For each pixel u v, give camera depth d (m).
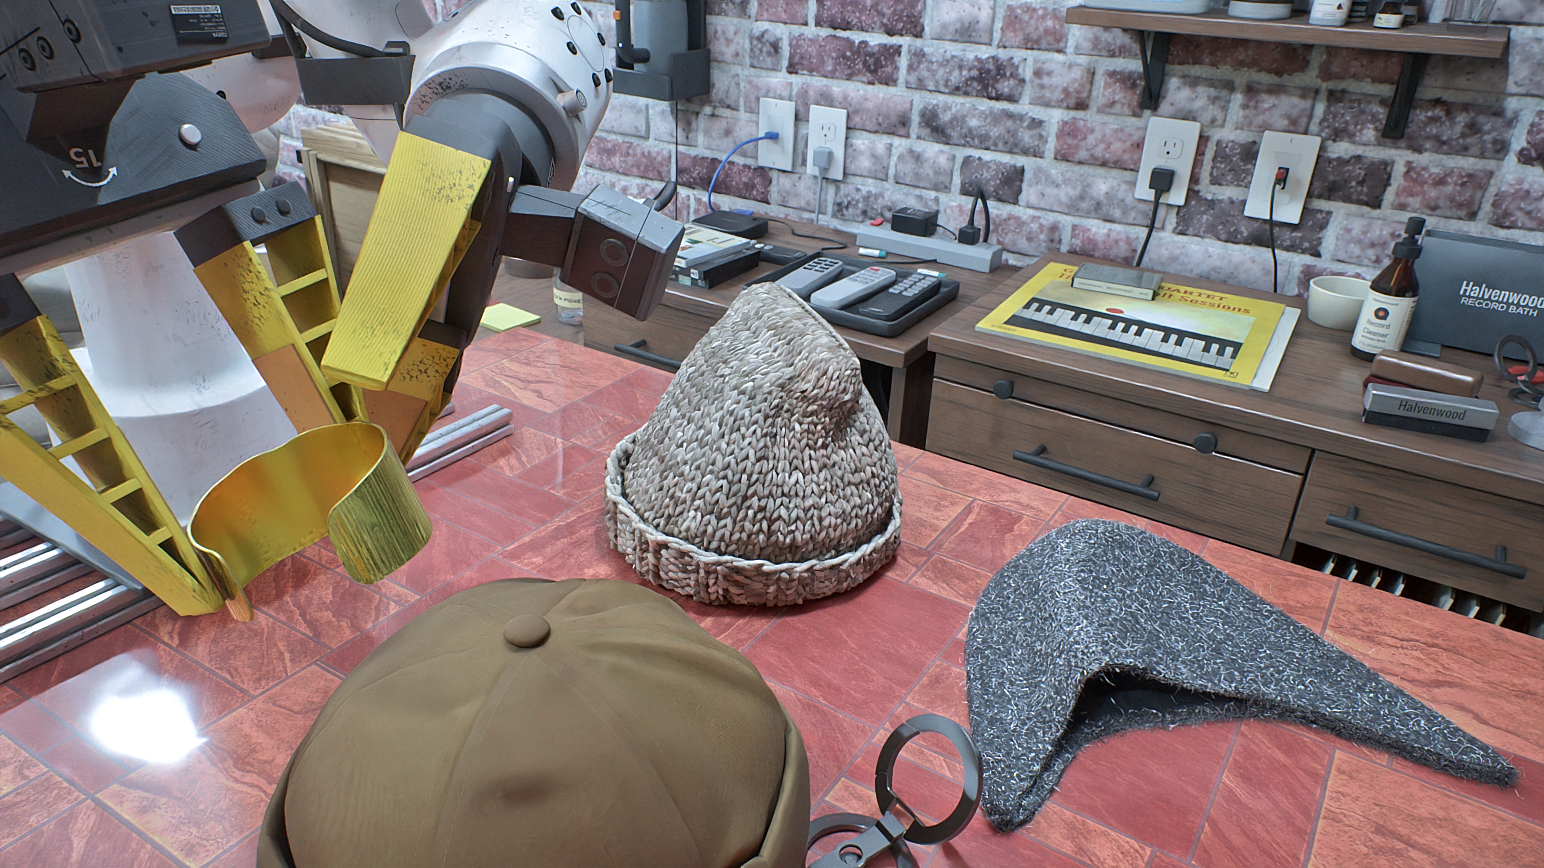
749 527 0.625
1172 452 1.204
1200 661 0.589
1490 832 0.513
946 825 0.464
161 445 0.628
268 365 0.345
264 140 1.871
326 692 0.565
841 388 0.629
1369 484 1.105
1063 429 1.265
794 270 1.564
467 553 0.686
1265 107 1.430
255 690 0.565
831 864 0.469
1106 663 0.548
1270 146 1.438
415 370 0.423
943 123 1.677
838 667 0.599
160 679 0.571
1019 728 0.547
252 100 0.647
